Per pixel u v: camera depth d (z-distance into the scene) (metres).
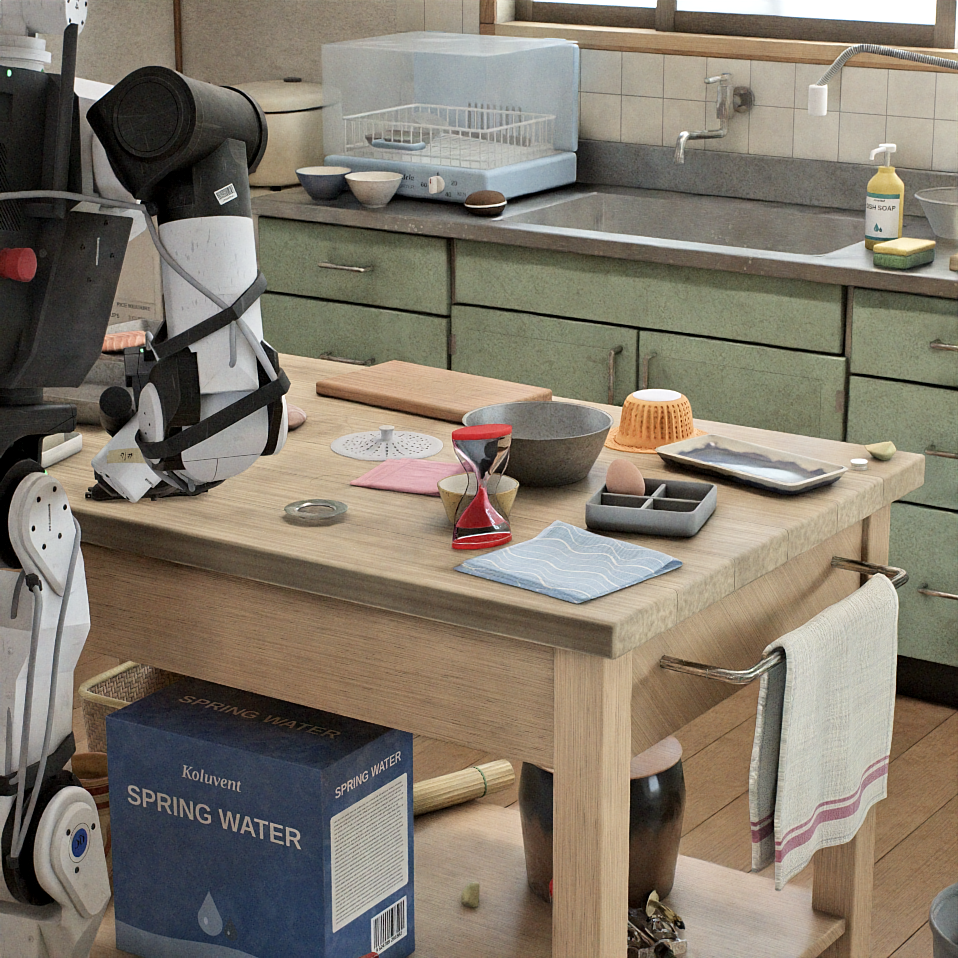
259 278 2.293
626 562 2.629
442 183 5.027
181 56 5.917
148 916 3.075
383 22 5.561
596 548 2.674
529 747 2.613
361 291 5.065
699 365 4.647
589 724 2.548
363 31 5.598
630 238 4.679
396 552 2.693
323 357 5.113
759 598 2.834
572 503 2.876
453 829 3.477
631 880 3.193
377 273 5.030
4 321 2.259
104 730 3.573
